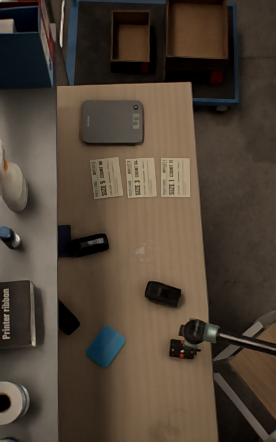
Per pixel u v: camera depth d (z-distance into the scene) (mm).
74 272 1912
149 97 2093
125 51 2967
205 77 2867
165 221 1966
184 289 1903
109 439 1772
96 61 2954
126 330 1863
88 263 1921
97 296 1892
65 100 2084
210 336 1489
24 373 1428
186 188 1997
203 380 1825
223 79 2938
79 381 1817
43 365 1434
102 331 1858
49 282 1491
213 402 1807
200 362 1840
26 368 1431
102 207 1976
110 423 1785
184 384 1820
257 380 1934
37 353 1441
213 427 1787
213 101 2908
